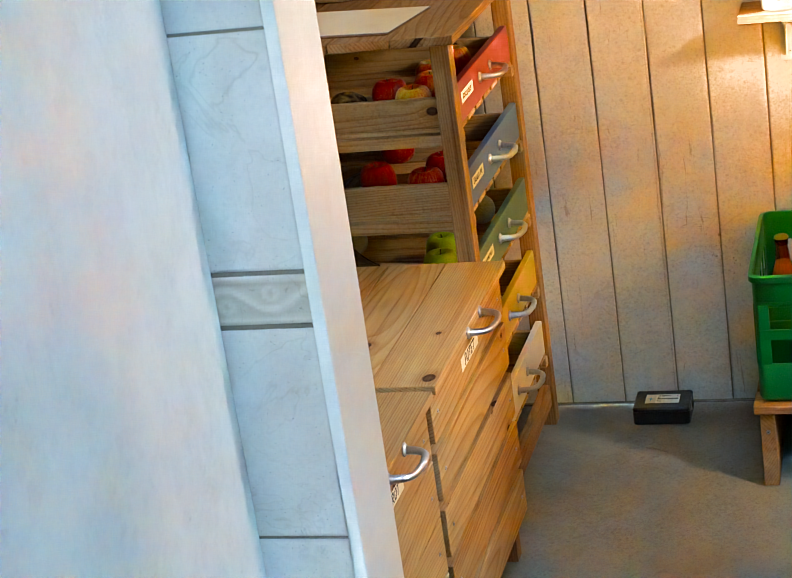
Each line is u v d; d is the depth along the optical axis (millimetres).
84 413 1545
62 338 1511
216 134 1815
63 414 1506
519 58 3780
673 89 3721
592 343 3978
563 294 3953
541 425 3819
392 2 3489
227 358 1908
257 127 1800
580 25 3721
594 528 3479
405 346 2904
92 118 1584
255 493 1962
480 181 3368
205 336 1817
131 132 1663
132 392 1641
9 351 1421
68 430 1514
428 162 3459
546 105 3803
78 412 1534
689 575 3258
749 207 3772
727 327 3889
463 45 3671
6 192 1427
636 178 3812
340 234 1913
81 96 1564
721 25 3646
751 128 3709
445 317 3003
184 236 1775
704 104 3716
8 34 1440
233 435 1880
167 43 1753
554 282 3948
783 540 3329
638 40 3702
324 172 1869
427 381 2753
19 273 1442
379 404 2694
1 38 1429
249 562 1909
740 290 3845
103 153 1603
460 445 2923
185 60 1793
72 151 1543
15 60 1450
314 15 1858
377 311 3076
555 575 3328
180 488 1739
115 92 1632
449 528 2833
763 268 3686
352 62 3746
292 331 1876
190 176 1796
